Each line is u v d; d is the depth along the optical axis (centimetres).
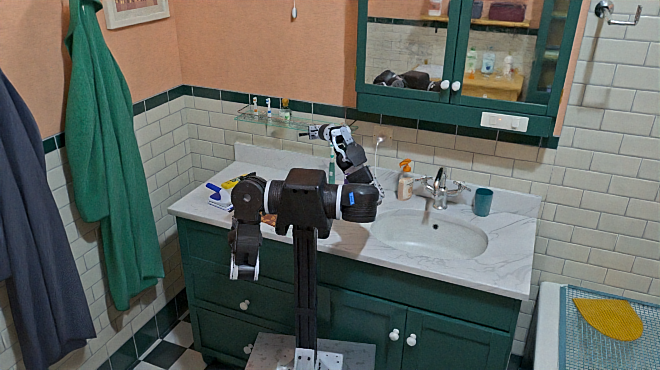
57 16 171.8
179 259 260.5
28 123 152.9
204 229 199.3
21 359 182.6
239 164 238.5
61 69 177.0
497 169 197.4
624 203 184.6
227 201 199.8
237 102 230.1
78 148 172.9
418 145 205.7
